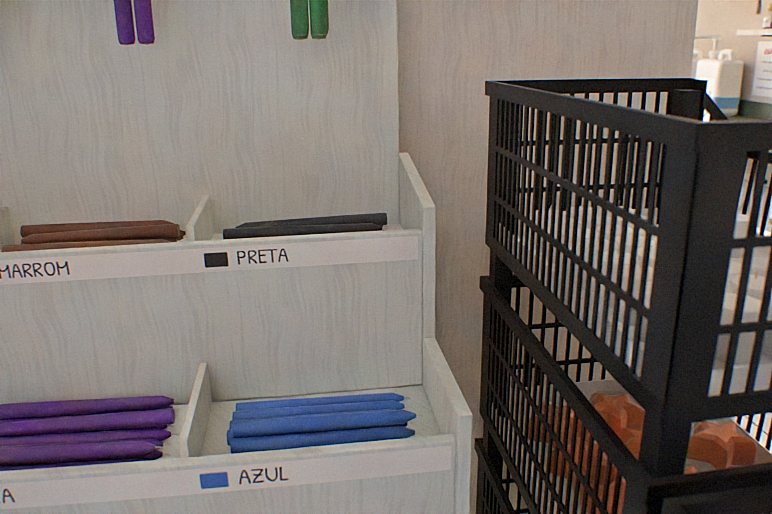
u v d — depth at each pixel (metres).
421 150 0.880
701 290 0.379
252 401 0.717
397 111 0.801
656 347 0.406
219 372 0.707
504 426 0.763
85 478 0.544
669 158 0.379
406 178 0.775
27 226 0.759
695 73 3.003
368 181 0.823
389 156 0.817
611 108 0.437
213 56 0.751
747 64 2.833
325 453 0.569
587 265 0.501
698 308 0.383
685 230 0.367
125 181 0.781
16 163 0.757
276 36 0.754
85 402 0.665
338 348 0.717
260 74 0.765
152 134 0.769
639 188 0.416
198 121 0.772
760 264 0.539
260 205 0.813
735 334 0.393
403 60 0.840
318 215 0.828
